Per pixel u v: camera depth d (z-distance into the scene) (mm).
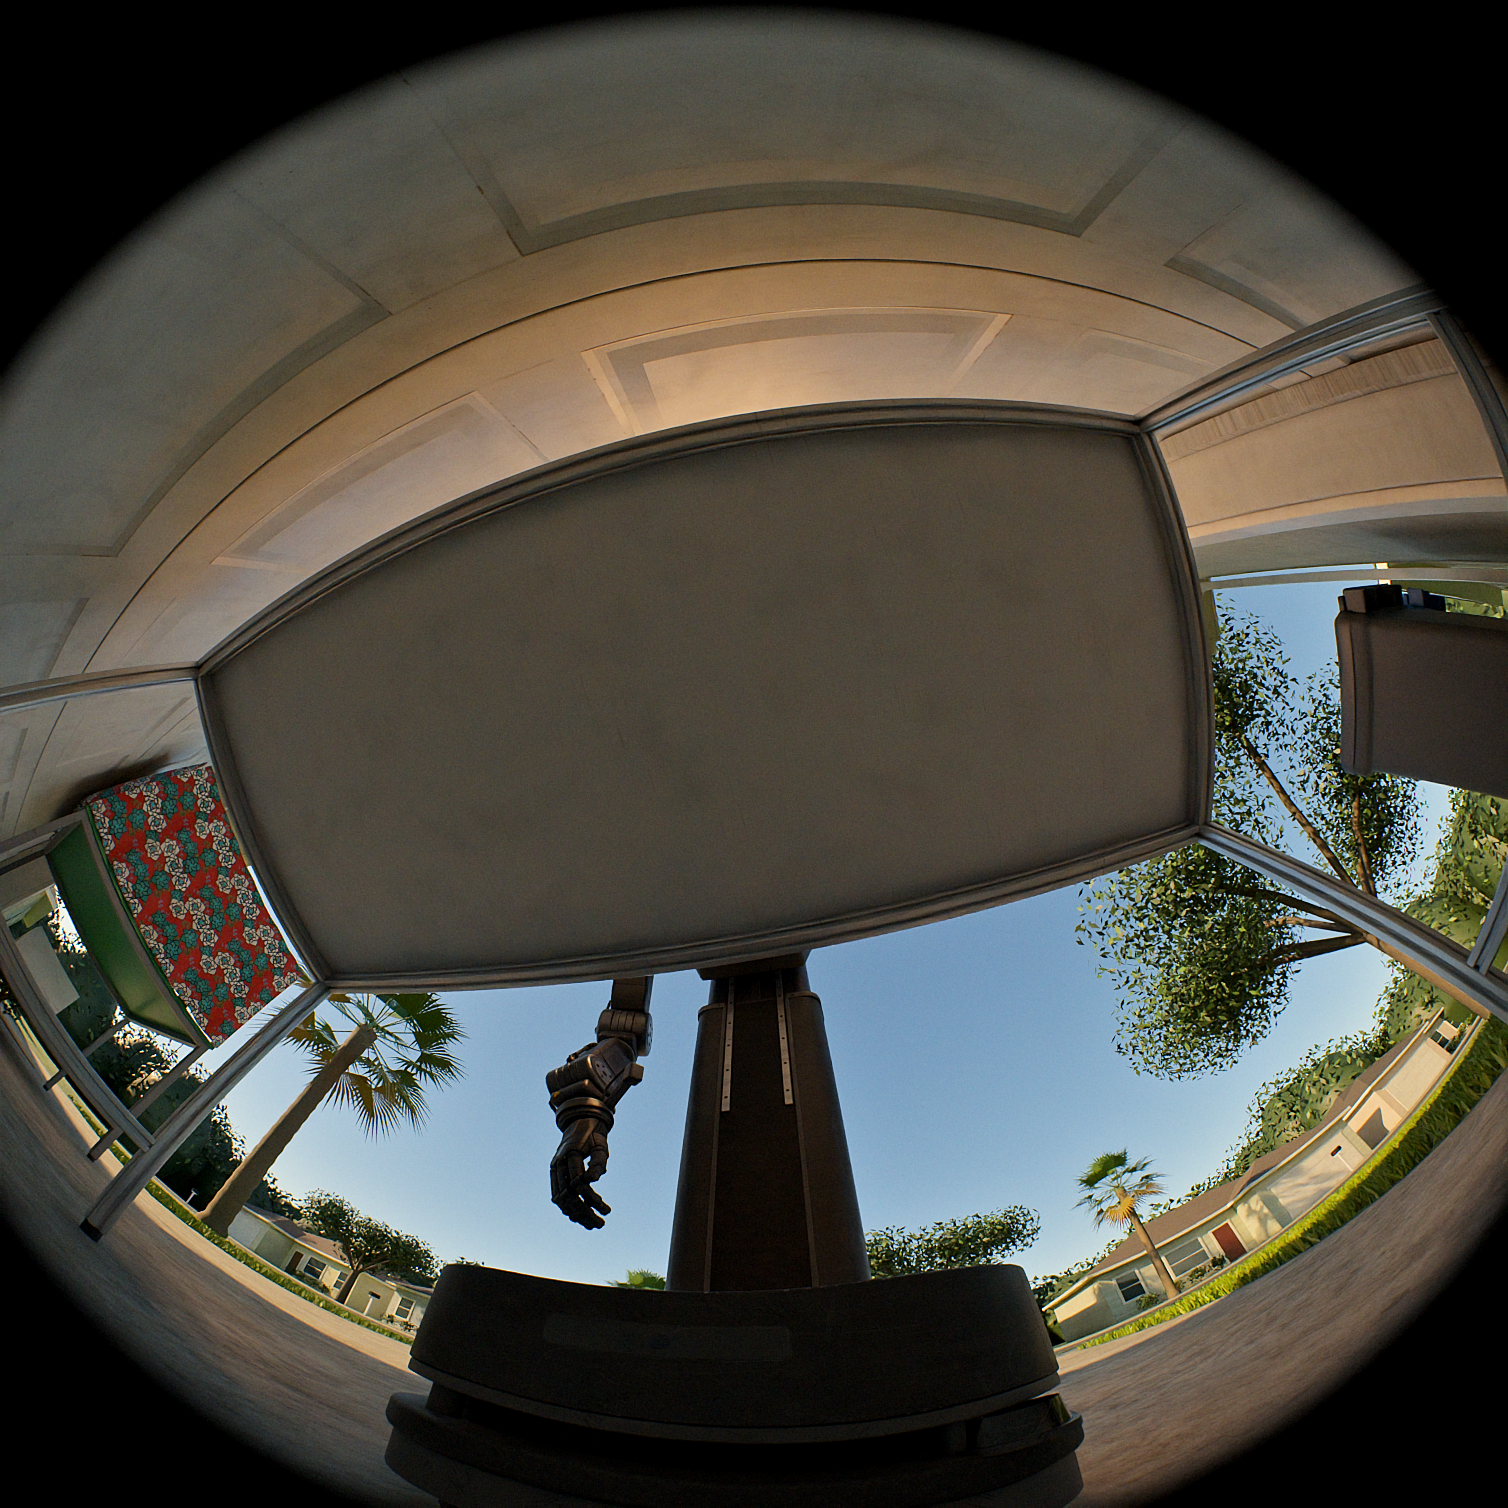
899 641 504
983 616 493
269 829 569
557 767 544
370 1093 5223
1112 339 310
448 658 504
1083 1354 838
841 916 592
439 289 167
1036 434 418
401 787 550
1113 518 447
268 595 564
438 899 598
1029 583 480
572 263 191
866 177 114
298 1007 546
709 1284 314
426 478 482
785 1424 69
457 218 96
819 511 461
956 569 478
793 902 595
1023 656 506
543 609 491
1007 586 482
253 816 563
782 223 176
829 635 503
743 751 540
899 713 527
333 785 548
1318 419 237
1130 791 555
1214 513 606
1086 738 534
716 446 428
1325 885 309
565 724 530
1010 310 291
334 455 330
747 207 153
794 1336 128
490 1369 90
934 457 437
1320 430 249
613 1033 723
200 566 356
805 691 521
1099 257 155
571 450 552
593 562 476
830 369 452
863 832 568
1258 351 138
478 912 603
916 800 557
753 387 483
